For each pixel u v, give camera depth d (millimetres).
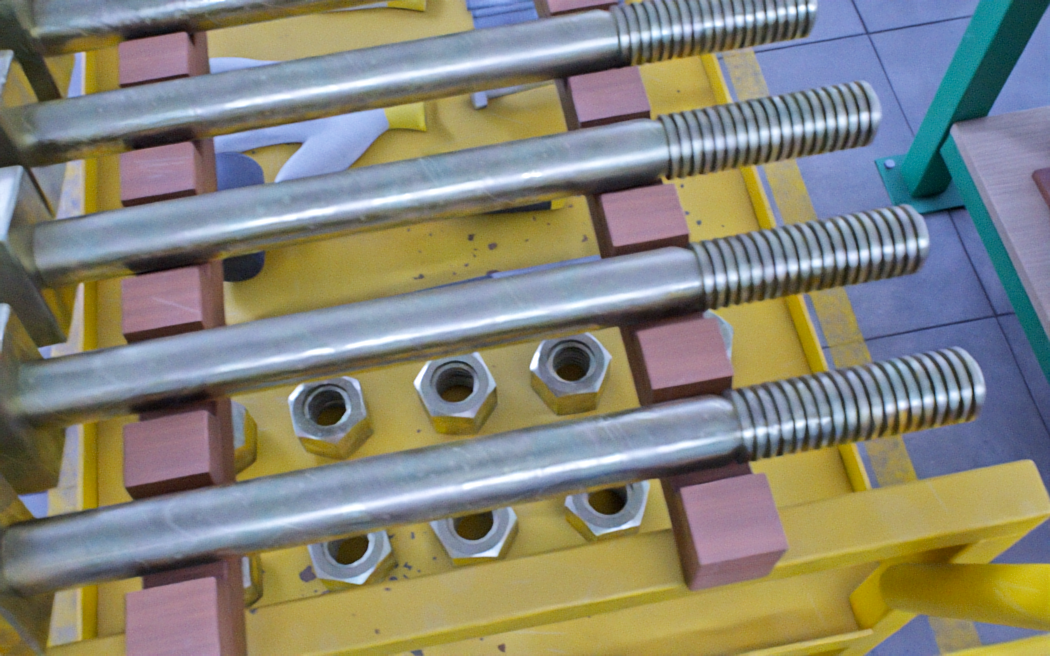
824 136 552
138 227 529
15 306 528
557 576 504
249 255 858
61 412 493
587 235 903
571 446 465
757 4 582
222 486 469
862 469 769
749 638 744
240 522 457
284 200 533
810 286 517
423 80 576
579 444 466
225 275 881
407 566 777
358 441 811
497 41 576
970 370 475
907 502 515
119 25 606
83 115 565
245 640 492
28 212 529
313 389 803
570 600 499
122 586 778
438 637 503
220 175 876
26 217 525
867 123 552
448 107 973
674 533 506
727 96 932
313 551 744
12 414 478
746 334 854
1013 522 510
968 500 514
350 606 502
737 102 555
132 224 529
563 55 580
